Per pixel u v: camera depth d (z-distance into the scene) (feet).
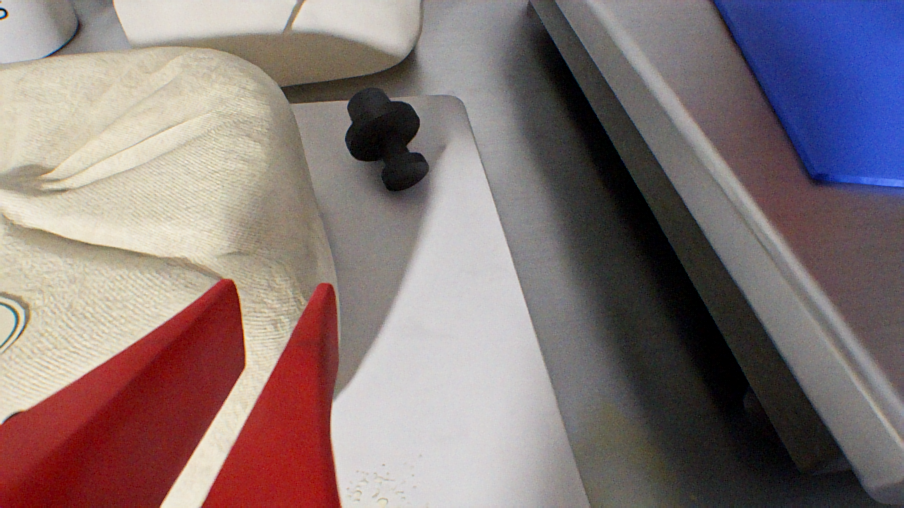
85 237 0.511
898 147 0.649
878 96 0.723
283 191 0.559
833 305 0.501
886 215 0.584
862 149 0.643
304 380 0.230
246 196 0.530
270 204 0.536
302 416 0.207
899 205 0.596
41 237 0.518
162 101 0.627
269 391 0.222
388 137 0.875
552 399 0.672
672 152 0.714
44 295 0.448
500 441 0.634
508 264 0.812
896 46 0.821
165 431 0.250
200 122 0.610
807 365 0.519
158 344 0.253
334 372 0.325
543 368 0.700
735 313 0.719
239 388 0.433
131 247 0.500
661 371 0.776
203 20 0.977
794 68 0.762
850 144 0.648
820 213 0.582
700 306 0.855
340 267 0.795
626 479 0.674
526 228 0.952
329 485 0.181
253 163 0.567
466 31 1.410
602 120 1.062
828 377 0.495
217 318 0.304
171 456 0.256
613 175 1.056
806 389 0.524
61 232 0.517
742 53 0.805
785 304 0.540
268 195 0.543
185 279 0.458
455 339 0.723
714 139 0.661
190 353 0.273
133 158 0.585
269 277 0.481
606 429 0.716
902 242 0.558
